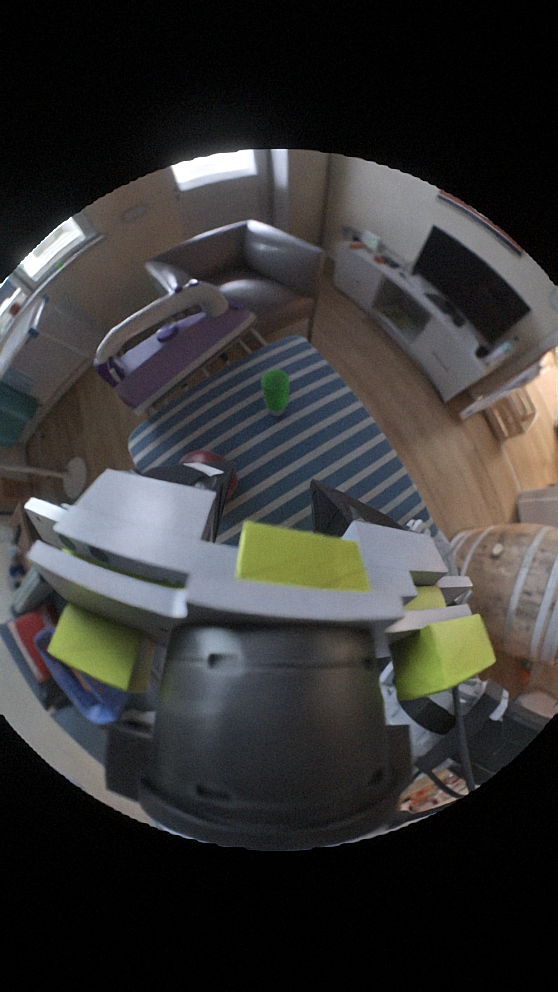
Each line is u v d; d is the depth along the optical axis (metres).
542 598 0.373
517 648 0.428
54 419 1.311
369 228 0.752
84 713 0.482
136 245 0.617
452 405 1.223
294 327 1.283
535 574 0.448
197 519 0.059
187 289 0.207
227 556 0.052
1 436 0.629
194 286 0.208
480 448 1.200
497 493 1.176
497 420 1.132
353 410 0.320
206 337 0.296
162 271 0.568
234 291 0.778
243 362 0.330
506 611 0.528
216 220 0.800
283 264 0.677
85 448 1.274
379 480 0.313
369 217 0.643
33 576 0.613
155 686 0.788
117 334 0.203
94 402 1.297
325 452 0.317
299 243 0.561
